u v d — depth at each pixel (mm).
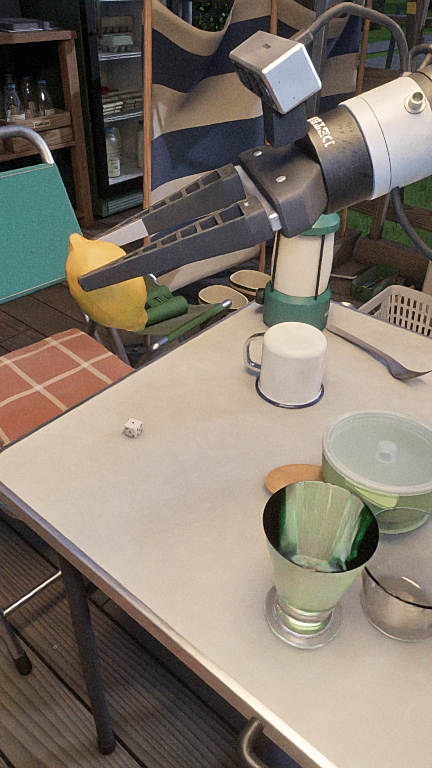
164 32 1474
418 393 741
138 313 386
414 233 373
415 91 328
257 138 1921
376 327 875
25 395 997
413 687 436
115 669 1137
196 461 630
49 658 1152
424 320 2211
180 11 3558
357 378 765
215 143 1880
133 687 1109
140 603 488
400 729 412
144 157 1563
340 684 437
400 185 362
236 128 1886
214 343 828
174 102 1685
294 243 773
